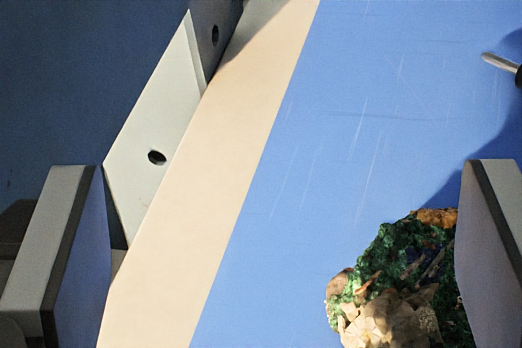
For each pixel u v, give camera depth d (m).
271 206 0.320
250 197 0.325
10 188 0.186
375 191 0.318
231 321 0.284
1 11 0.178
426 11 0.396
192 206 0.329
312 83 0.369
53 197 0.130
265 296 0.290
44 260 0.117
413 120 0.344
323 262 0.297
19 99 0.187
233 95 0.374
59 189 0.131
